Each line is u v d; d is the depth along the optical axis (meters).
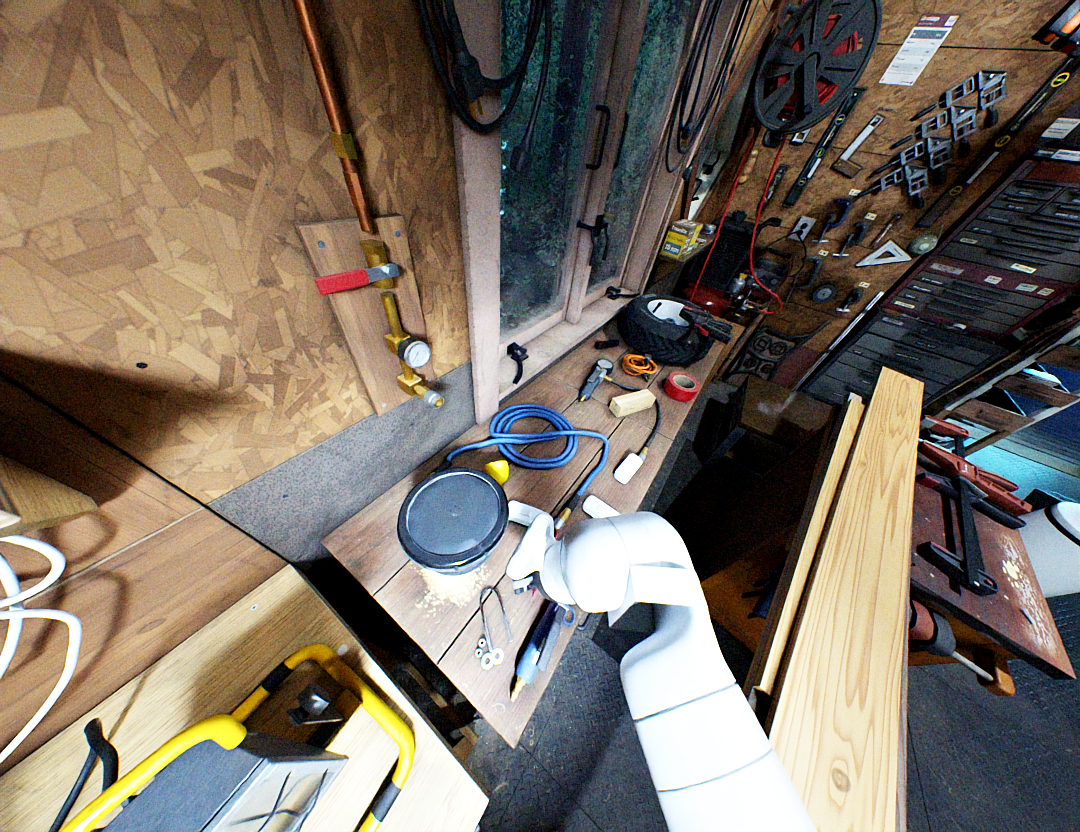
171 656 0.457
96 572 0.349
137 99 0.235
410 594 0.548
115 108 0.230
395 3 0.321
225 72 0.259
